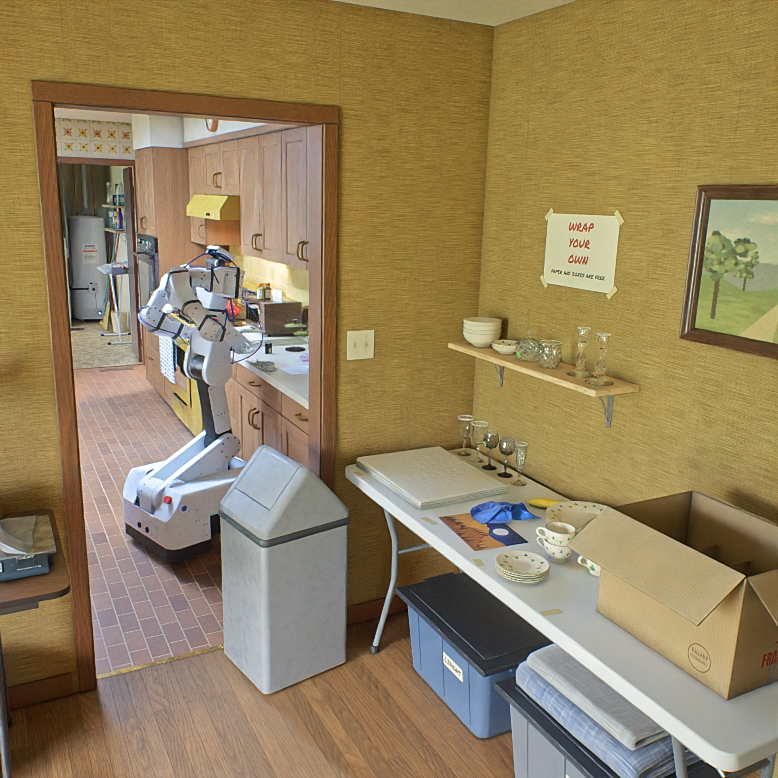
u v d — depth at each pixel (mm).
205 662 2974
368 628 3243
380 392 3082
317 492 2714
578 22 2541
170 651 3039
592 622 1947
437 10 2730
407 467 2949
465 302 3174
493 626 2688
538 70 2741
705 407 2222
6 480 2497
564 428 2788
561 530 2306
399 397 3130
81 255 10347
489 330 2960
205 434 4034
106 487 4707
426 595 2887
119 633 3153
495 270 3079
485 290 3154
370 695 2805
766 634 1662
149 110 2442
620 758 1965
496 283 3081
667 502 2030
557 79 2656
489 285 3126
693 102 2165
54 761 2435
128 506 3903
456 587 2953
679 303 2272
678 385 2303
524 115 2832
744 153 2036
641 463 2465
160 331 3830
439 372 3193
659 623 1805
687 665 1739
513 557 2223
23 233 2356
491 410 3192
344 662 2972
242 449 4433
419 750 2531
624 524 1851
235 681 2863
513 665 2489
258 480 2792
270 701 2755
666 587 1649
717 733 1548
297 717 2675
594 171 2537
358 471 2977
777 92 1938
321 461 3019
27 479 2527
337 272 2875
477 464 3098
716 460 2204
